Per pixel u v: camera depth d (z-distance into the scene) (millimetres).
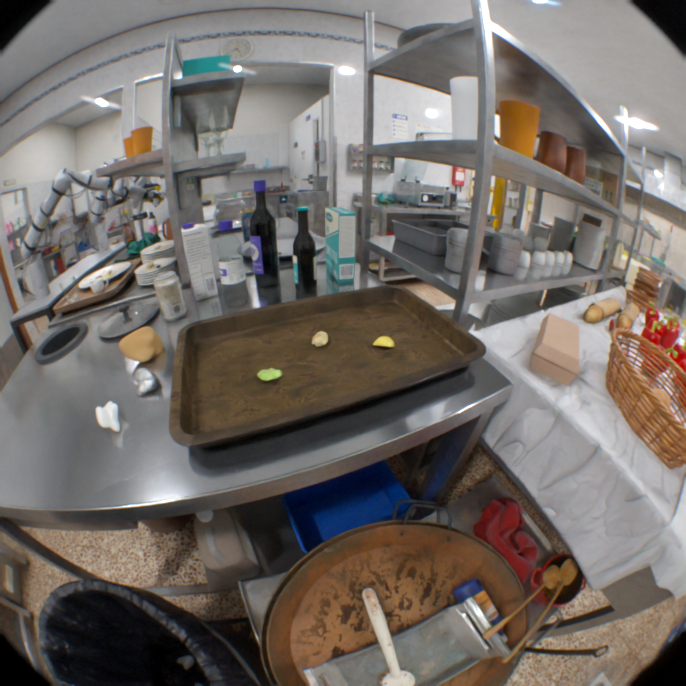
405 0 1131
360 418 392
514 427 503
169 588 551
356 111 2294
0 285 1339
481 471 1180
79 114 2038
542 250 1081
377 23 1656
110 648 189
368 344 540
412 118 2510
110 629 228
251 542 756
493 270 747
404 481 1073
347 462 344
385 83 2174
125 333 579
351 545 513
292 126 4183
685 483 165
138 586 622
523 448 483
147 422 362
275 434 365
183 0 726
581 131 638
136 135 550
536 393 435
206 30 1221
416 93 2330
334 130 2348
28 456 242
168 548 815
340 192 2760
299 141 3757
